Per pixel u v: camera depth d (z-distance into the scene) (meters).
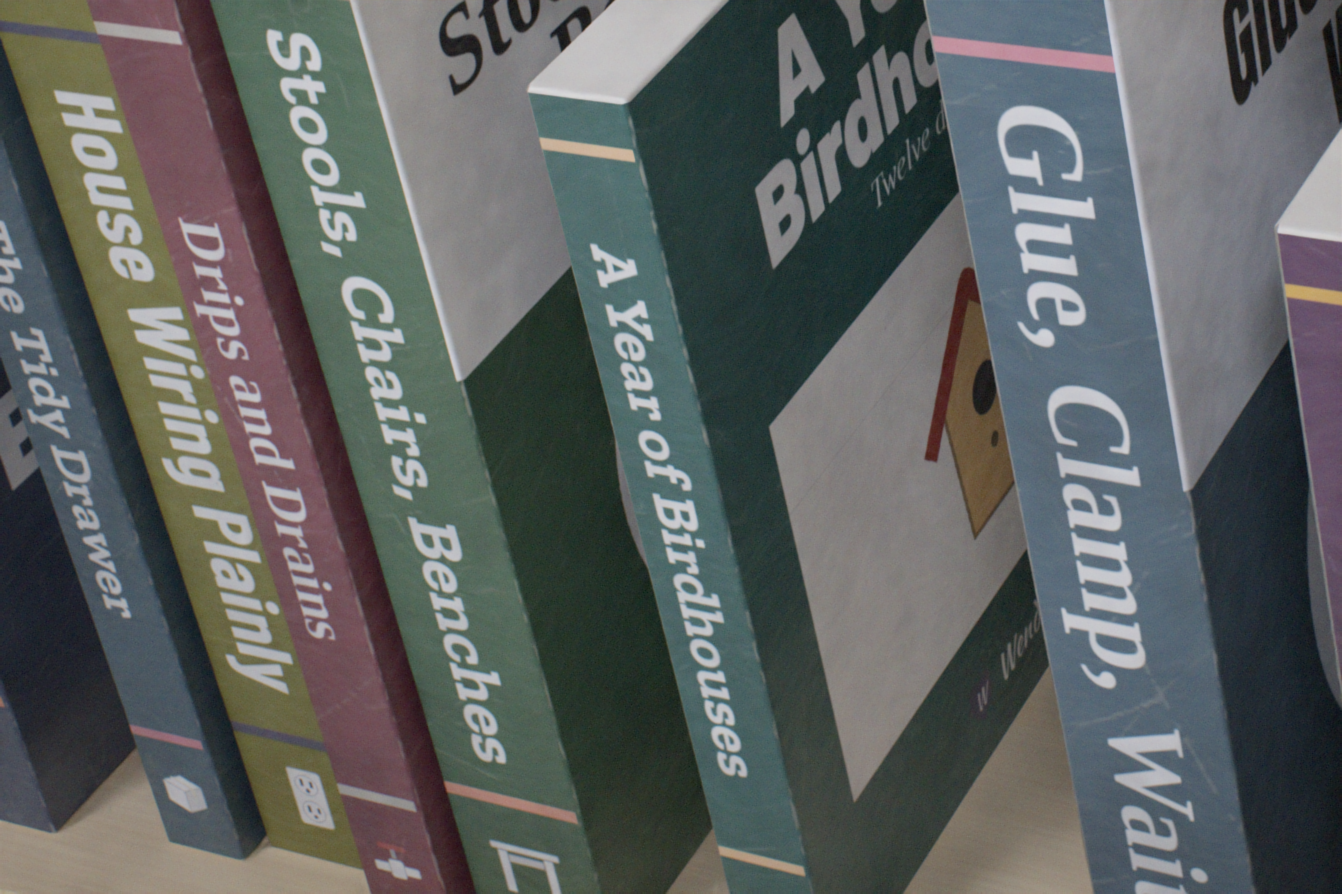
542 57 0.730
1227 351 0.653
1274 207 0.667
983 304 0.643
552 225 0.740
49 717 0.860
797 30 0.715
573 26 0.739
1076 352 0.639
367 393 0.732
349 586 0.759
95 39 0.723
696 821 0.818
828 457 0.745
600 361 0.702
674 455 0.706
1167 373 0.631
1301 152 0.677
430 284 0.705
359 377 0.731
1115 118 0.605
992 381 0.812
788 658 0.738
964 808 0.818
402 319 0.714
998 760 0.830
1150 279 0.621
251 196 0.714
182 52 0.694
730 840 0.762
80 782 0.872
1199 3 0.626
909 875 0.798
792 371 0.727
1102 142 0.610
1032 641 0.845
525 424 0.738
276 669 0.809
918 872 0.803
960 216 0.789
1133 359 0.633
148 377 0.775
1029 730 0.838
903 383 0.772
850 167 0.741
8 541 0.840
